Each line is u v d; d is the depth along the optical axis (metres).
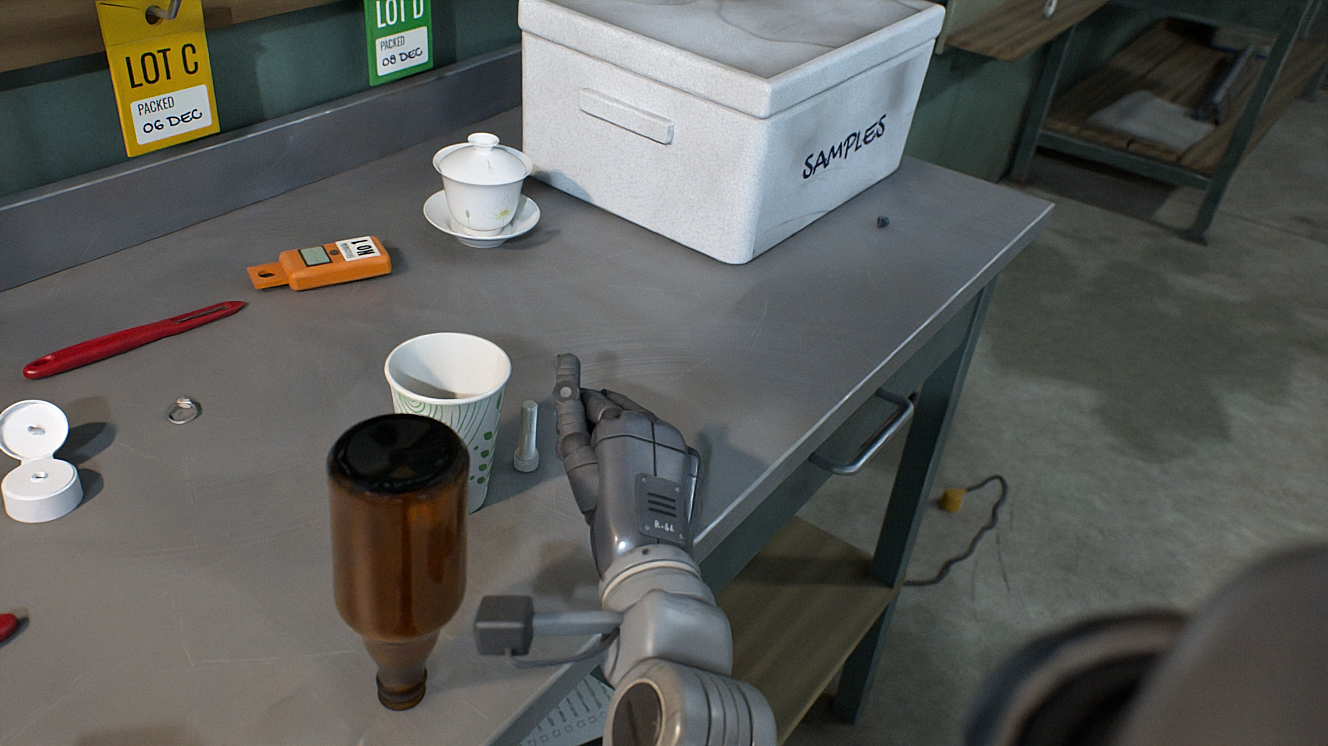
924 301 1.099
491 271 1.066
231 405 0.862
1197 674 0.176
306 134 1.145
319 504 0.782
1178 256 3.235
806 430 0.907
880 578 1.618
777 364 0.982
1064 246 3.226
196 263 1.024
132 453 0.808
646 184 1.139
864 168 1.263
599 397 0.718
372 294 1.011
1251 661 0.172
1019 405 2.544
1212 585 2.124
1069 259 3.162
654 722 0.558
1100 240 3.277
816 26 1.155
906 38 1.199
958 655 1.912
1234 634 0.178
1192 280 3.121
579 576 0.748
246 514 0.768
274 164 1.127
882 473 2.292
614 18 1.114
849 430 1.115
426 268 1.058
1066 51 3.323
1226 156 3.196
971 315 1.360
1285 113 4.271
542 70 1.162
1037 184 3.568
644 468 0.678
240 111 1.109
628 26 1.099
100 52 0.950
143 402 0.856
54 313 0.939
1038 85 3.492
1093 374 2.681
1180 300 3.021
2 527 0.741
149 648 0.672
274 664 0.669
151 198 1.031
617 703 0.590
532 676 0.678
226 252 1.044
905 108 1.282
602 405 0.703
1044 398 2.578
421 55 1.190
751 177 1.063
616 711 0.585
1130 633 0.248
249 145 1.094
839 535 2.125
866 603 1.581
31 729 0.623
